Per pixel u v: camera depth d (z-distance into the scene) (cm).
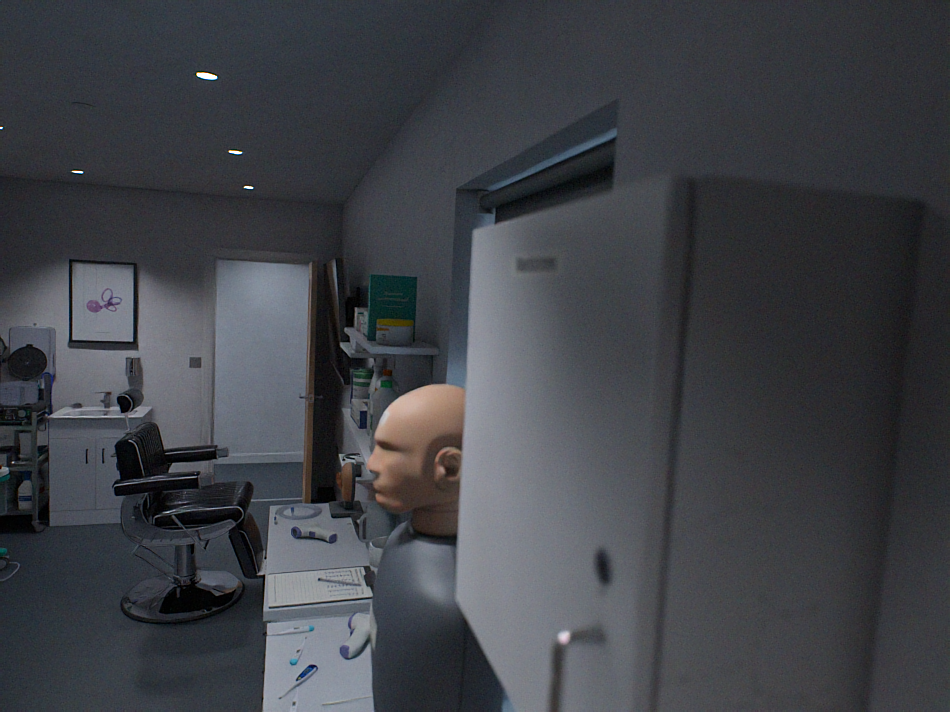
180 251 502.2
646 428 42.8
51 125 294.0
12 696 275.5
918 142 47.2
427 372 198.4
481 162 153.6
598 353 49.5
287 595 189.6
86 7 161.6
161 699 278.6
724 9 68.8
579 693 51.2
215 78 212.5
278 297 642.5
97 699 276.4
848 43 53.4
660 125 80.1
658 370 42.0
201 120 270.4
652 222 42.7
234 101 239.3
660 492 42.9
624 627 44.9
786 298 44.1
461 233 177.8
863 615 48.9
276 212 519.4
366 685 152.5
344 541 232.9
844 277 45.3
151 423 373.7
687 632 44.4
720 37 69.3
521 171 147.6
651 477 42.6
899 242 46.4
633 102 86.5
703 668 45.1
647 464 42.6
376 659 105.0
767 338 43.9
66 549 424.4
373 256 337.3
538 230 61.9
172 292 503.4
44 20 171.3
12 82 229.6
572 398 53.8
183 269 504.0
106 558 414.1
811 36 57.2
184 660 307.9
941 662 44.7
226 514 348.5
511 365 68.3
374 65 192.8
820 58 56.2
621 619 45.3
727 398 43.5
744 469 44.5
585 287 52.0
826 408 46.0
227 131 288.0
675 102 77.1
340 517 256.9
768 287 43.6
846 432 46.7
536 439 61.1
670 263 41.5
